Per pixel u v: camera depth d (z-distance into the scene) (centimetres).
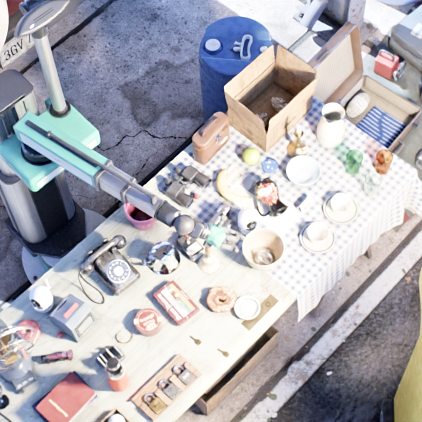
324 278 384.4
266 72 418.7
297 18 543.9
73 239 463.7
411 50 511.4
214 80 457.6
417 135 493.9
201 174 402.5
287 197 397.2
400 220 408.5
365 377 425.1
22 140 380.5
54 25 561.9
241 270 380.8
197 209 398.5
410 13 539.4
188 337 367.1
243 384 429.8
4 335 340.9
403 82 513.1
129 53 544.5
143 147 508.0
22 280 471.1
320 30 537.3
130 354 365.6
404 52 518.0
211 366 359.5
